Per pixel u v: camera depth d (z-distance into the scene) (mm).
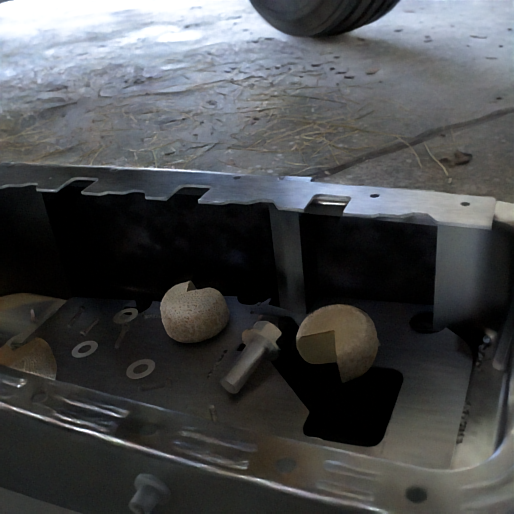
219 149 1108
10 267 649
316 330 423
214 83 1533
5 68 2164
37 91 1733
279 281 507
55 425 278
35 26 3222
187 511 318
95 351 523
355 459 239
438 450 354
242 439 255
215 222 558
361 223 478
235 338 494
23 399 291
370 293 509
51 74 1926
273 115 1238
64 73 1899
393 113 1185
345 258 501
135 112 1388
